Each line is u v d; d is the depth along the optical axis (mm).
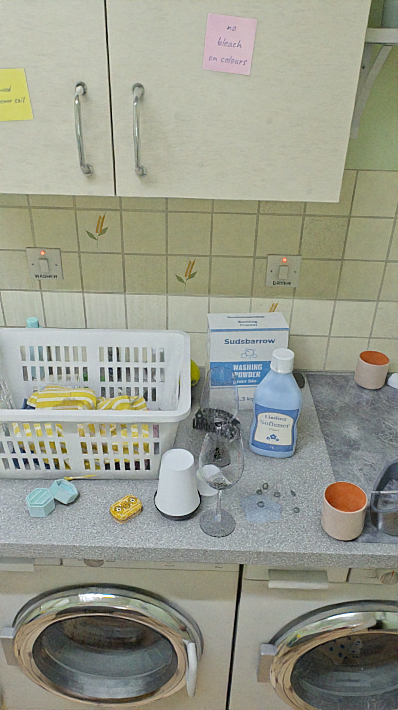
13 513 1047
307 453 1216
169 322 1446
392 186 1250
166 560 1003
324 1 799
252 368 1287
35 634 1206
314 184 937
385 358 1438
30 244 1340
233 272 1368
